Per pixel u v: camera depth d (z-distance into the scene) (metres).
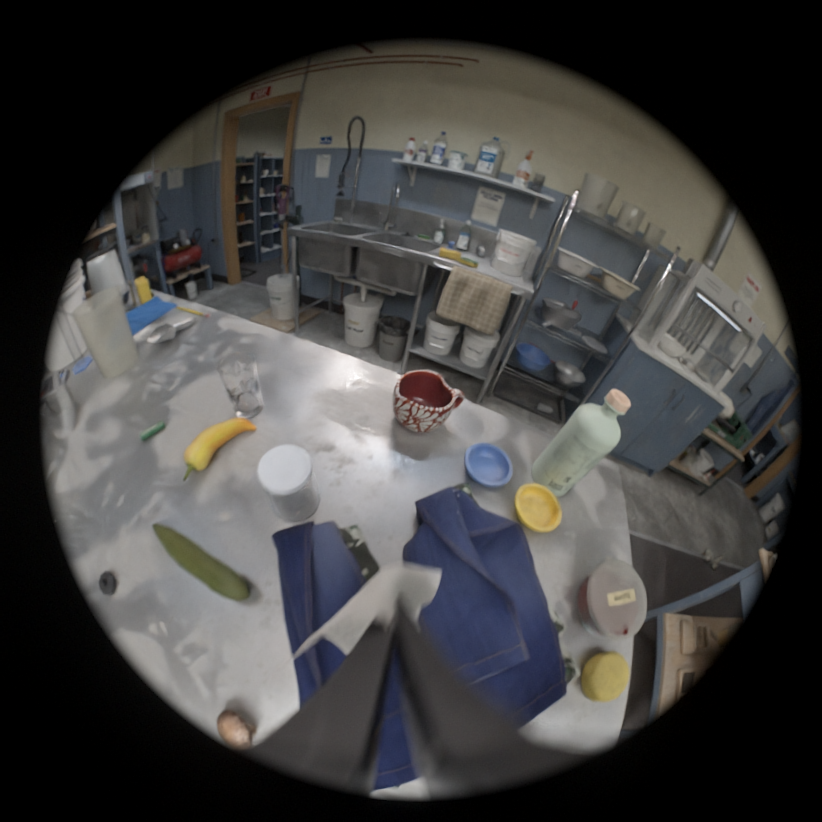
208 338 0.540
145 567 0.214
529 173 1.255
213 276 2.721
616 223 1.314
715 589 0.602
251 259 3.378
